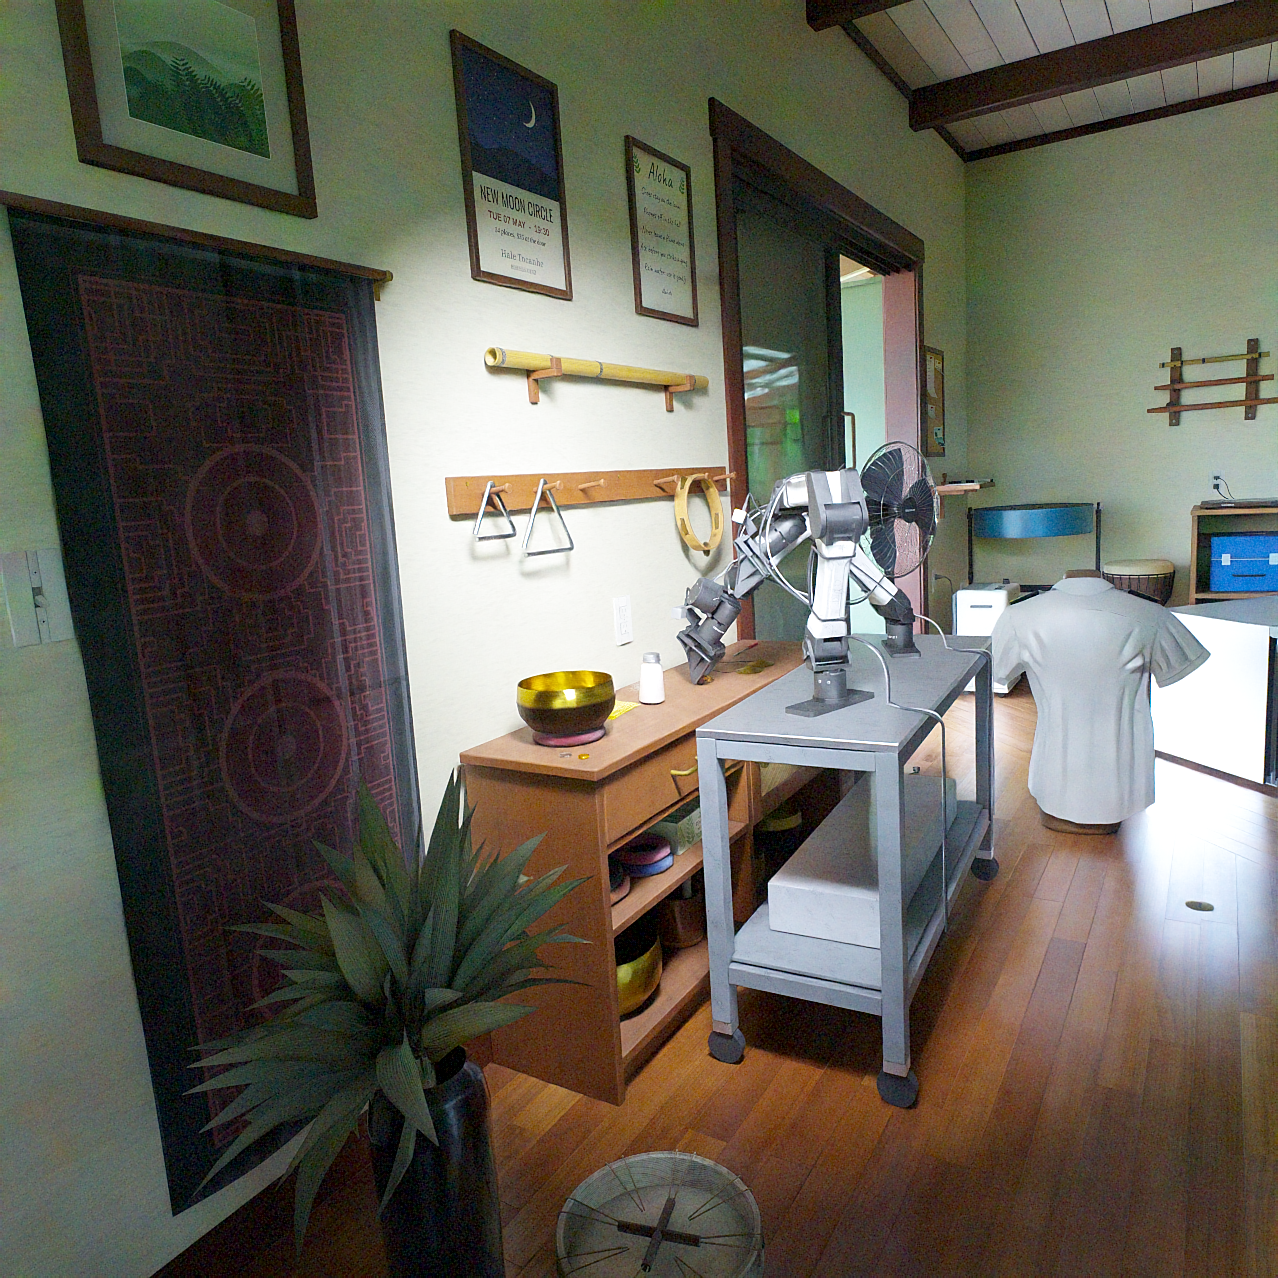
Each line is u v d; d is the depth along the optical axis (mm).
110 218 1169
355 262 1529
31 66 1110
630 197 2207
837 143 3371
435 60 1669
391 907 1082
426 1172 1118
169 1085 1280
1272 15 3402
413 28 1622
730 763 2043
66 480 1140
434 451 1694
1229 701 3149
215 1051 1331
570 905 1676
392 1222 1142
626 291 2218
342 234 1505
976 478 5203
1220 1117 1575
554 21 1956
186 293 1264
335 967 1103
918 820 2129
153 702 1240
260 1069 958
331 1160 980
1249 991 1933
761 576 1956
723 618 2121
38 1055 1147
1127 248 4648
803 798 2716
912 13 3393
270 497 1384
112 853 1217
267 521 1381
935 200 4506
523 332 1898
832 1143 1573
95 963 1203
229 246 1311
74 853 1177
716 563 2654
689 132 2453
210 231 1310
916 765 3534
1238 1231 1344
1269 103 4267
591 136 2080
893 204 3948
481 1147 1160
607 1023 1678
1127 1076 1694
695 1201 1463
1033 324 4925
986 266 4996
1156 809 2948
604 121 2121
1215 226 4448
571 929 1685
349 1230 1451
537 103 1906
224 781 1331
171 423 1250
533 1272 1351
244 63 1335
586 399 2092
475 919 1147
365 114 1538
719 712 1967
